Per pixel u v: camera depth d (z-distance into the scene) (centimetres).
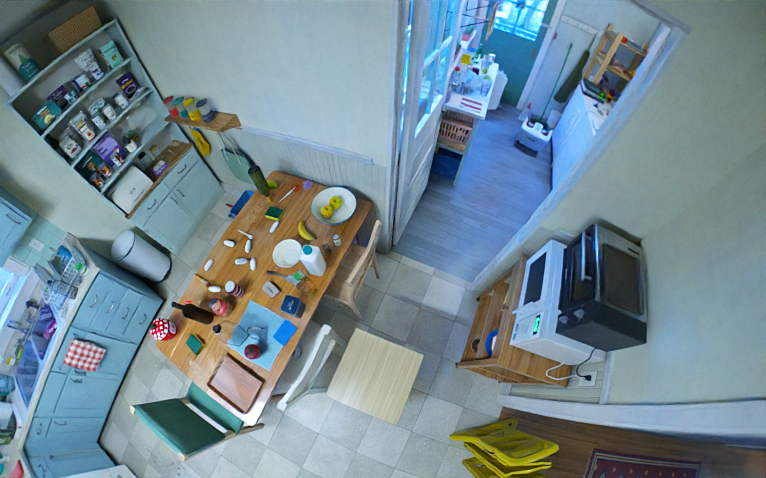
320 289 130.8
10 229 64.9
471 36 245.2
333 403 167.0
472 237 231.0
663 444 123.4
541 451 87.5
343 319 196.9
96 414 122.5
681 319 52.0
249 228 148.2
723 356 31.6
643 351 64.5
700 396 33.9
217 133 152.9
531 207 248.4
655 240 75.7
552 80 276.1
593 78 231.7
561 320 81.0
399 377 122.8
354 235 145.6
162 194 178.4
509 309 122.7
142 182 156.8
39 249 98.5
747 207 32.5
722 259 40.4
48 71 66.3
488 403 164.9
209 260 134.9
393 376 123.0
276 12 72.1
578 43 216.2
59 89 76.1
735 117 29.1
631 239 88.4
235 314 123.4
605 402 70.5
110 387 138.3
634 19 150.9
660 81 39.7
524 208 247.5
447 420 160.5
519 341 100.1
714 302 40.3
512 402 142.8
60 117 78.7
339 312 199.5
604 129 65.5
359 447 152.1
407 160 138.3
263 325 121.3
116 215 163.3
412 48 81.0
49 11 46.2
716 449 100.4
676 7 23.2
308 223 149.5
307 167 157.7
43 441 69.6
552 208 100.9
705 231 49.4
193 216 221.3
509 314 117.6
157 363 171.3
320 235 145.7
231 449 145.3
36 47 52.2
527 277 119.6
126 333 152.6
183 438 84.0
